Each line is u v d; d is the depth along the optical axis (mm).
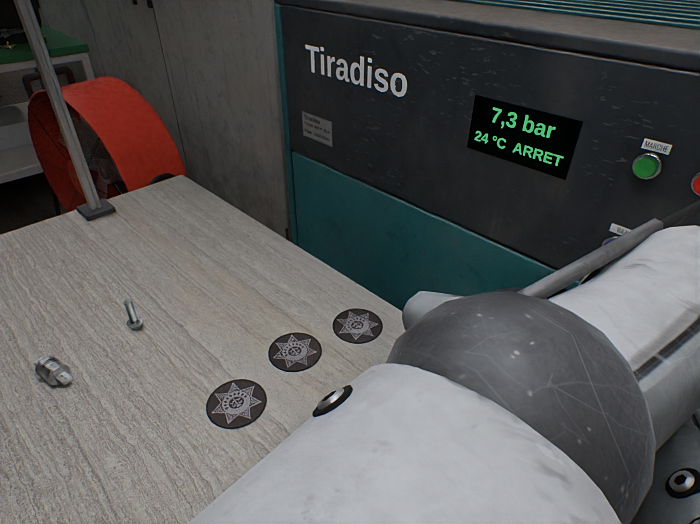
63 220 968
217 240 905
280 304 753
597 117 552
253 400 600
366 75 787
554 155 607
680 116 493
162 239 909
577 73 549
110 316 731
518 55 590
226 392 610
